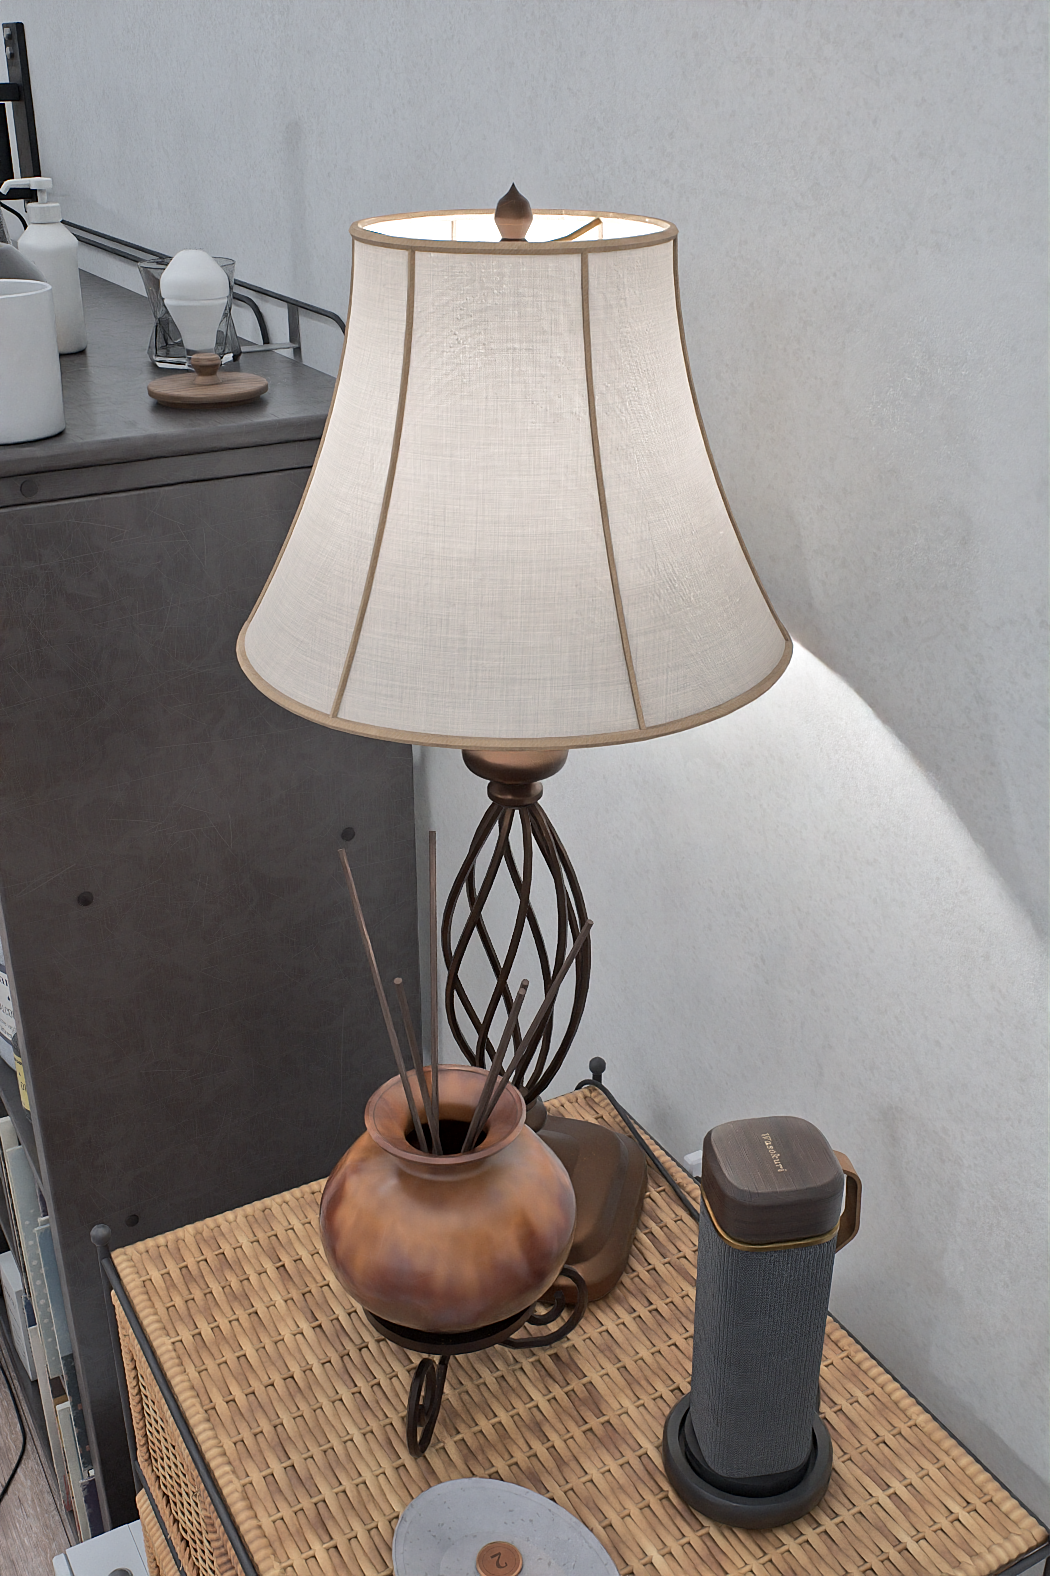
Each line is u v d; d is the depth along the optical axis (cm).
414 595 77.1
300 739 138.8
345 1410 92.5
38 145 226.6
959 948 88.4
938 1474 88.2
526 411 75.3
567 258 73.6
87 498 121.2
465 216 87.1
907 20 76.8
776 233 88.9
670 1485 87.6
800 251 87.5
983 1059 88.6
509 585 76.2
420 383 76.1
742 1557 83.5
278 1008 148.7
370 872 148.0
